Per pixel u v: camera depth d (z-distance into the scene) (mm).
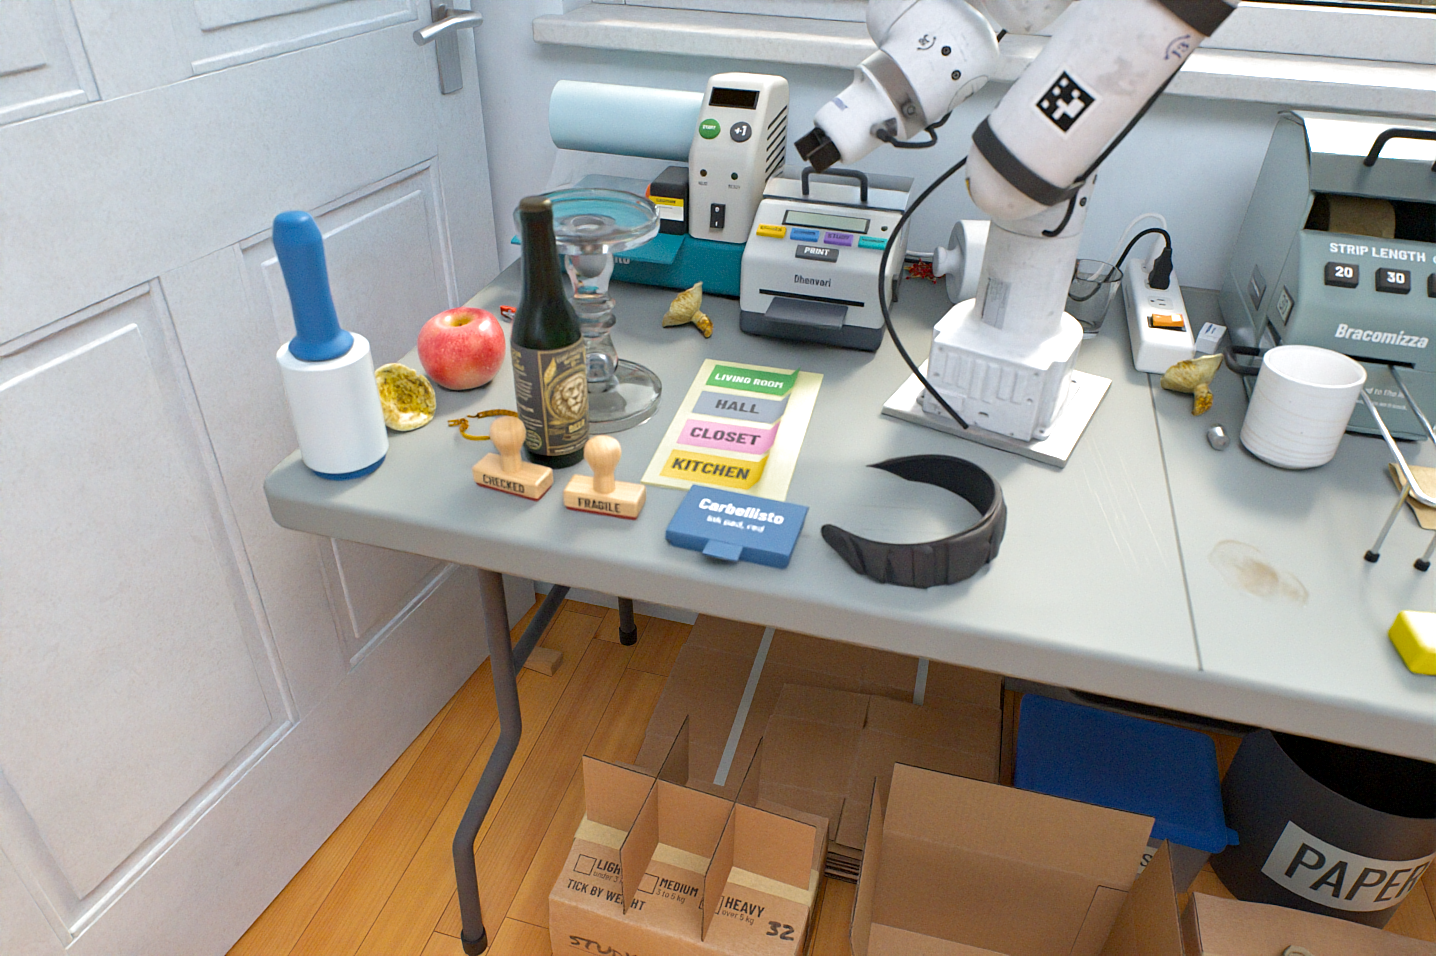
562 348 800
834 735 1471
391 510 814
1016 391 884
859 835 1326
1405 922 1360
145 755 1077
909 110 830
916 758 1433
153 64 888
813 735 1475
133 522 990
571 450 857
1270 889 1327
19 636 907
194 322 996
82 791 1013
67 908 1037
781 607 750
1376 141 890
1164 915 1063
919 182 1284
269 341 1102
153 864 1125
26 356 854
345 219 1163
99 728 1013
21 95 798
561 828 1453
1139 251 1258
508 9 1302
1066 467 890
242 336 1056
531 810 1477
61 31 814
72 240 859
